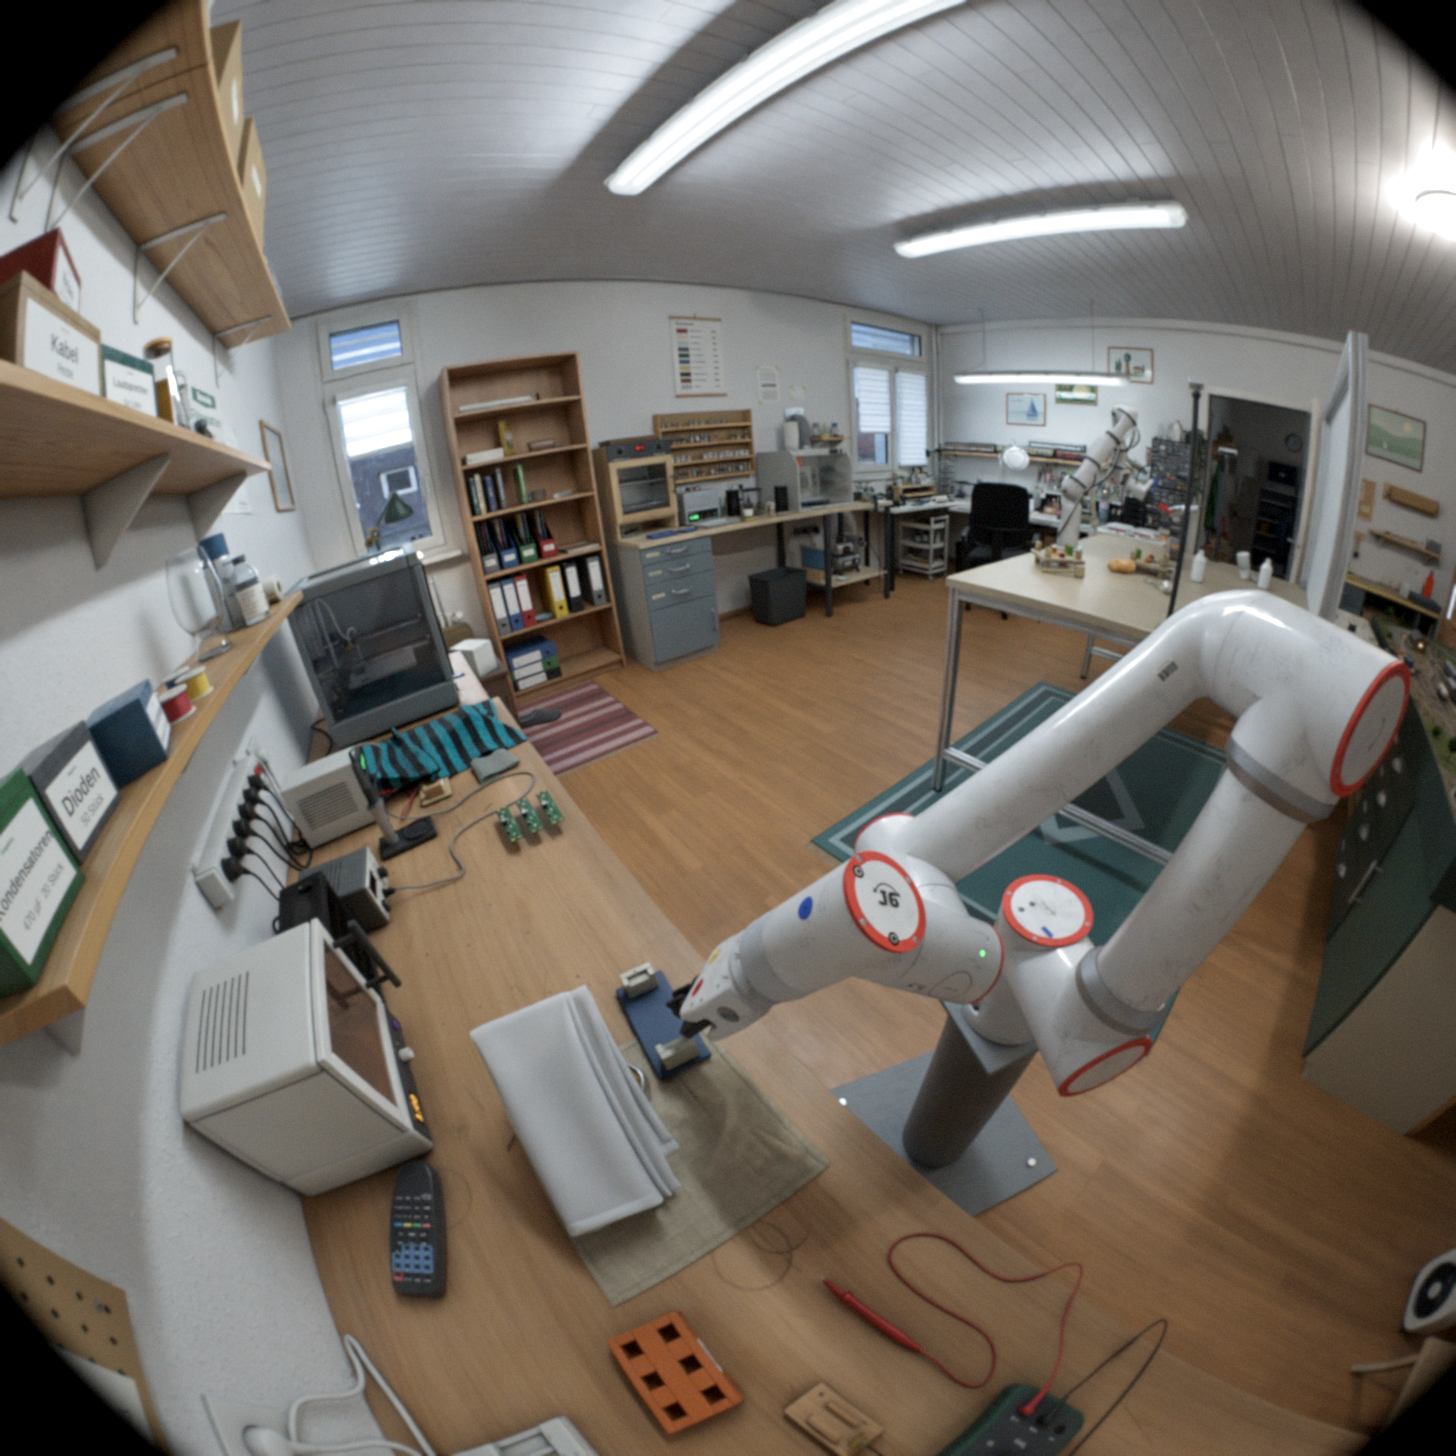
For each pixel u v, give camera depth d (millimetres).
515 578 2927
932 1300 300
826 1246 364
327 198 882
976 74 735
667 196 1658
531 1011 467
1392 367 1549
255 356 1300
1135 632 1291
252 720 928
